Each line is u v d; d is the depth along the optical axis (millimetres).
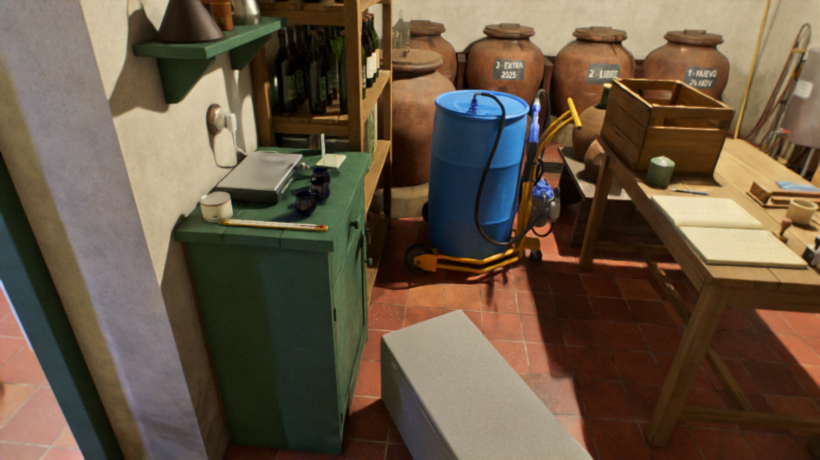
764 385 2054
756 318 2442
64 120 1055
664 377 2081
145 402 1484
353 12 1623
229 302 1431
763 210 1753
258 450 1732
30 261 1206
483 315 2415
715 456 1752
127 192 1128
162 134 1231
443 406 1508
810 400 1989
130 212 1154
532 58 4347
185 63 1181
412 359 1680
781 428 1704
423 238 3061
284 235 1284
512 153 2410
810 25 4044
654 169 1909
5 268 1197
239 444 1749
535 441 1404
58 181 1132
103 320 1334
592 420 1878
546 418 1478
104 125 1052
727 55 4863
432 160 2581
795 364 2166
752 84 4931
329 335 1456
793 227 1643
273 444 1730
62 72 1003
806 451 1779
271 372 1556
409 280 2661
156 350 1370
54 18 952
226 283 1398
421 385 1581
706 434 1834
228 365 1559
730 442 1805
